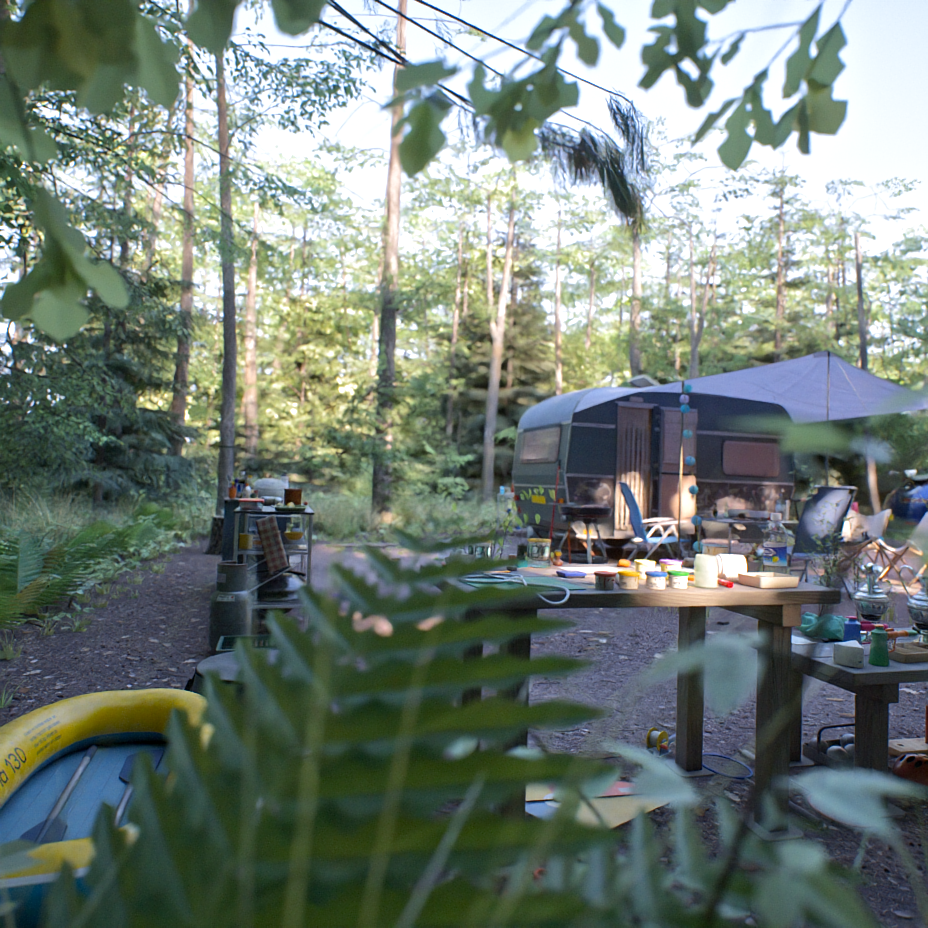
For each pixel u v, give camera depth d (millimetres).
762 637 411
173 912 445
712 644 418
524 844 463
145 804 567
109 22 547
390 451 12696
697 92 814
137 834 528
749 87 869
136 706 2409
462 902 432
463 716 526
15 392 5988
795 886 371
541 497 9610
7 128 638
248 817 384
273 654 3205
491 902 432
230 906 432
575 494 8786
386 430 13503
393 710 526
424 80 666
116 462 10837
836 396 7878
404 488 12515
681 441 6484
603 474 8905
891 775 2353
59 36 535
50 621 3983
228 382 8747
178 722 656
